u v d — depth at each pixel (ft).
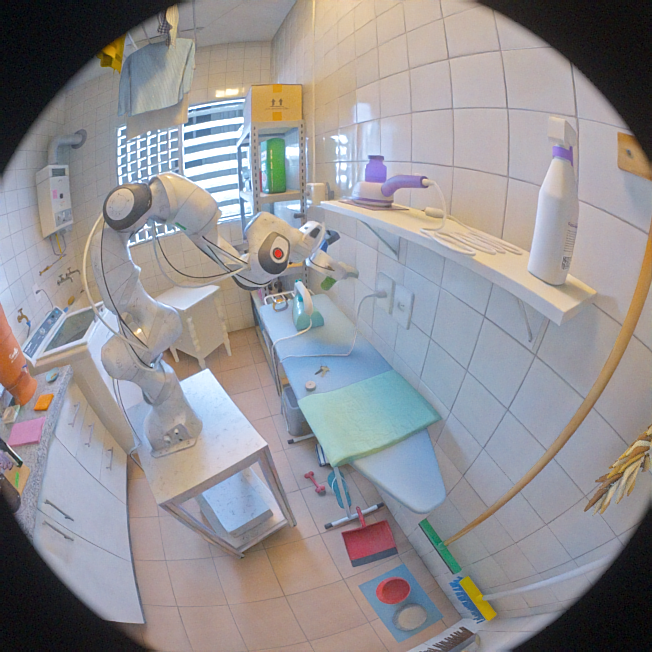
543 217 0.750
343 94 2.439
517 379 1.542
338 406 2.561
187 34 2.531
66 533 1.321
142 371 1.769
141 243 6.206
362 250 3.222
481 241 1.276
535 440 1.393
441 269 2.073
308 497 4.411
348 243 3.515
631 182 0.433
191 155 5.791
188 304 6.003
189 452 2.239
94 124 3.397
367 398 2.656
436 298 2.222
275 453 5.228
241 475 3.937
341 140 2.888
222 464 2.175
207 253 2.132
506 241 1.401
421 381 2.689
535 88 0.646
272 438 5.545
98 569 1.449
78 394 3.095
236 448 2.339
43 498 1.257
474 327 1.874
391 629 2.071
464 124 1.295
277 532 3.770
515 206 1.238
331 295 4.529
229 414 2.685
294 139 4.399
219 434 2.460
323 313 4.060
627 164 0.392
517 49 0.537
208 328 6.821
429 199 1.945
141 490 3.999
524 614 0.969
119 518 2.814
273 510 3.731
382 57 1.565
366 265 3.225
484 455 1.918
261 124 3.397
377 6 1.083
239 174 6.038
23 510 0.813
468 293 1.858
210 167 6.208
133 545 2.867
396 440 2.219
